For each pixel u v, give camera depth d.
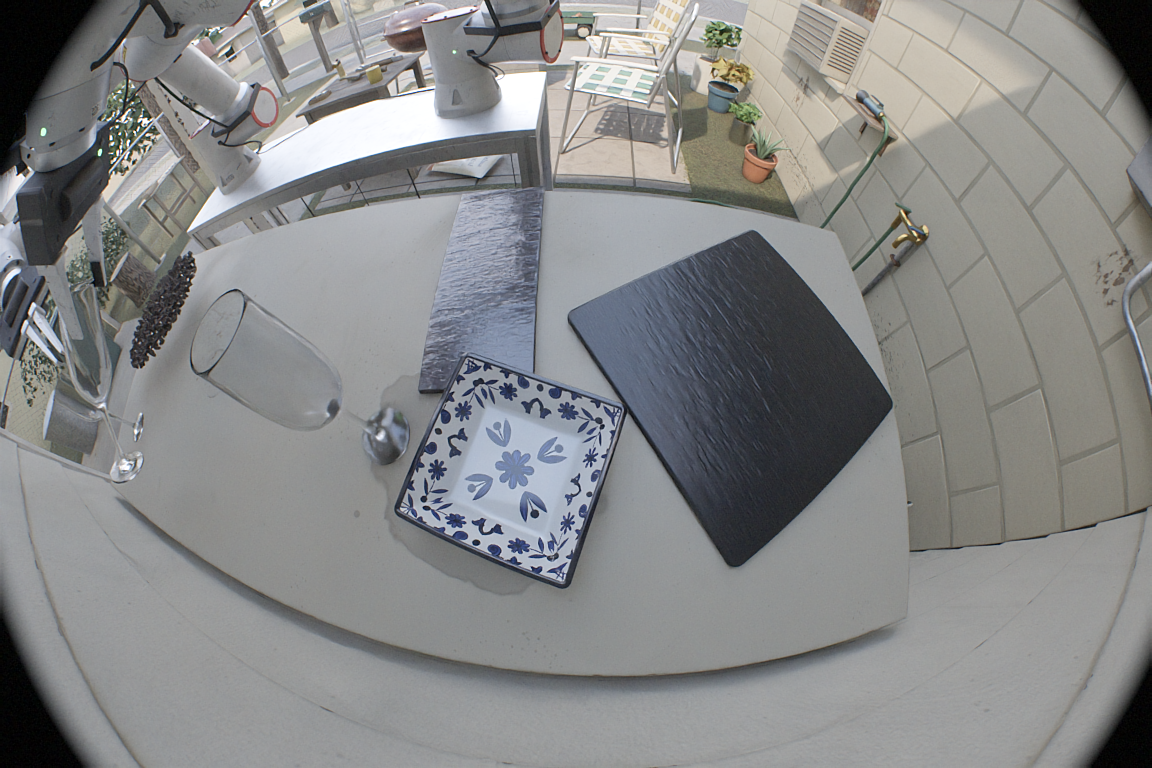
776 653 0.249
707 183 1.635
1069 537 0.197
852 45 0.784
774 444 0.315
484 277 0.376
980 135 0.394
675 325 0.359
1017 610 0.145
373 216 0.436
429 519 0.260
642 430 0.321
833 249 0.430
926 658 0.173
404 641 0.249
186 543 0.249
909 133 0.685
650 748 0.162
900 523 0.289
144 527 0.244
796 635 0.254
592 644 0.258
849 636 0.248
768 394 0.334
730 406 0.328
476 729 0.173
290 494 0.292
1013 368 0.462
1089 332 0.202
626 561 0.285
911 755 0.069
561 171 1.633
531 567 0.249
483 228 0.405
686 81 2.228
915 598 0.351
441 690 0.219
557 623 0.265
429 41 0.396
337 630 0.275
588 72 1.417
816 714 0.163
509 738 0.168
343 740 0.111
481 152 0.553
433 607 0.264
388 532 0.287
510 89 0.590
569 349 0.357
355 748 0.108
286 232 0.438
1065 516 0.241
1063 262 0.251
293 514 0.284
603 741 0.173
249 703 0.096
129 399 0.316
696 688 0.248
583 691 0.251
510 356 0.341
